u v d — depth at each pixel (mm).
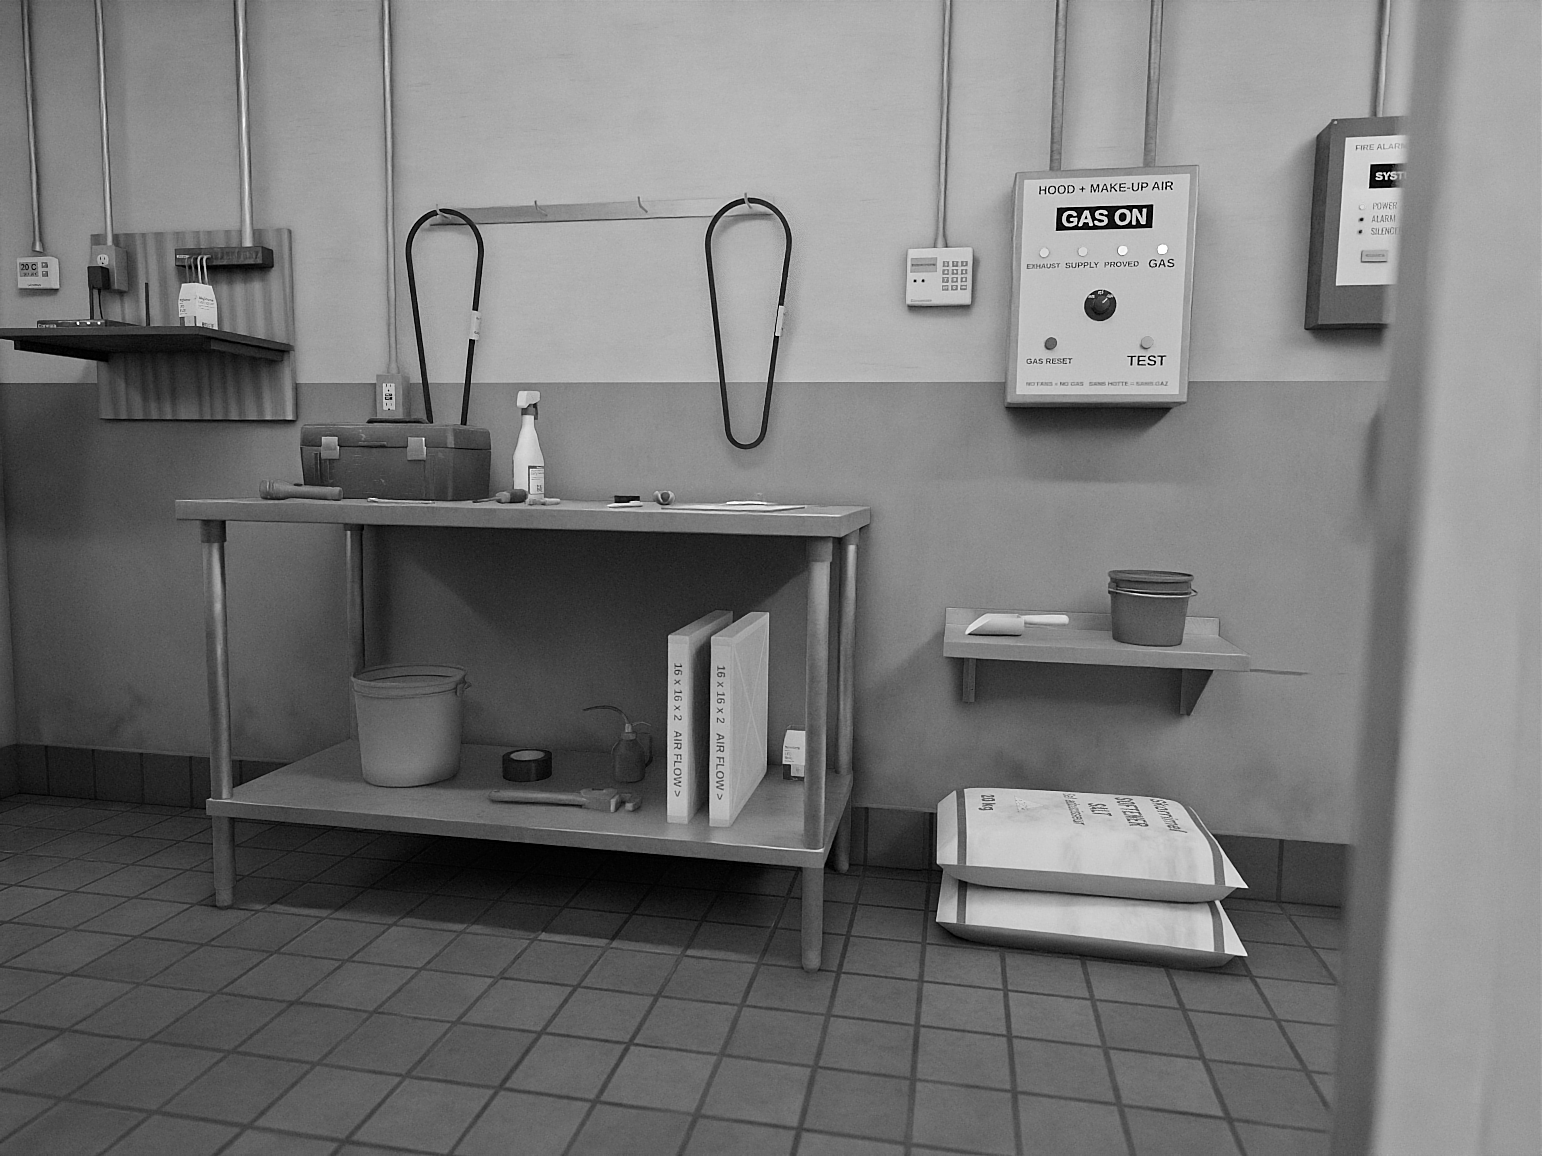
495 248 2527
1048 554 2341
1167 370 2136
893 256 2348
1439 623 487
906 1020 1780
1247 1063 1666
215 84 2631
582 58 2444
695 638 2064
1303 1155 1440
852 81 2331
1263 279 2205
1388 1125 526
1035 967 1981
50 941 2028
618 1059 1647
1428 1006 487
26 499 2850
